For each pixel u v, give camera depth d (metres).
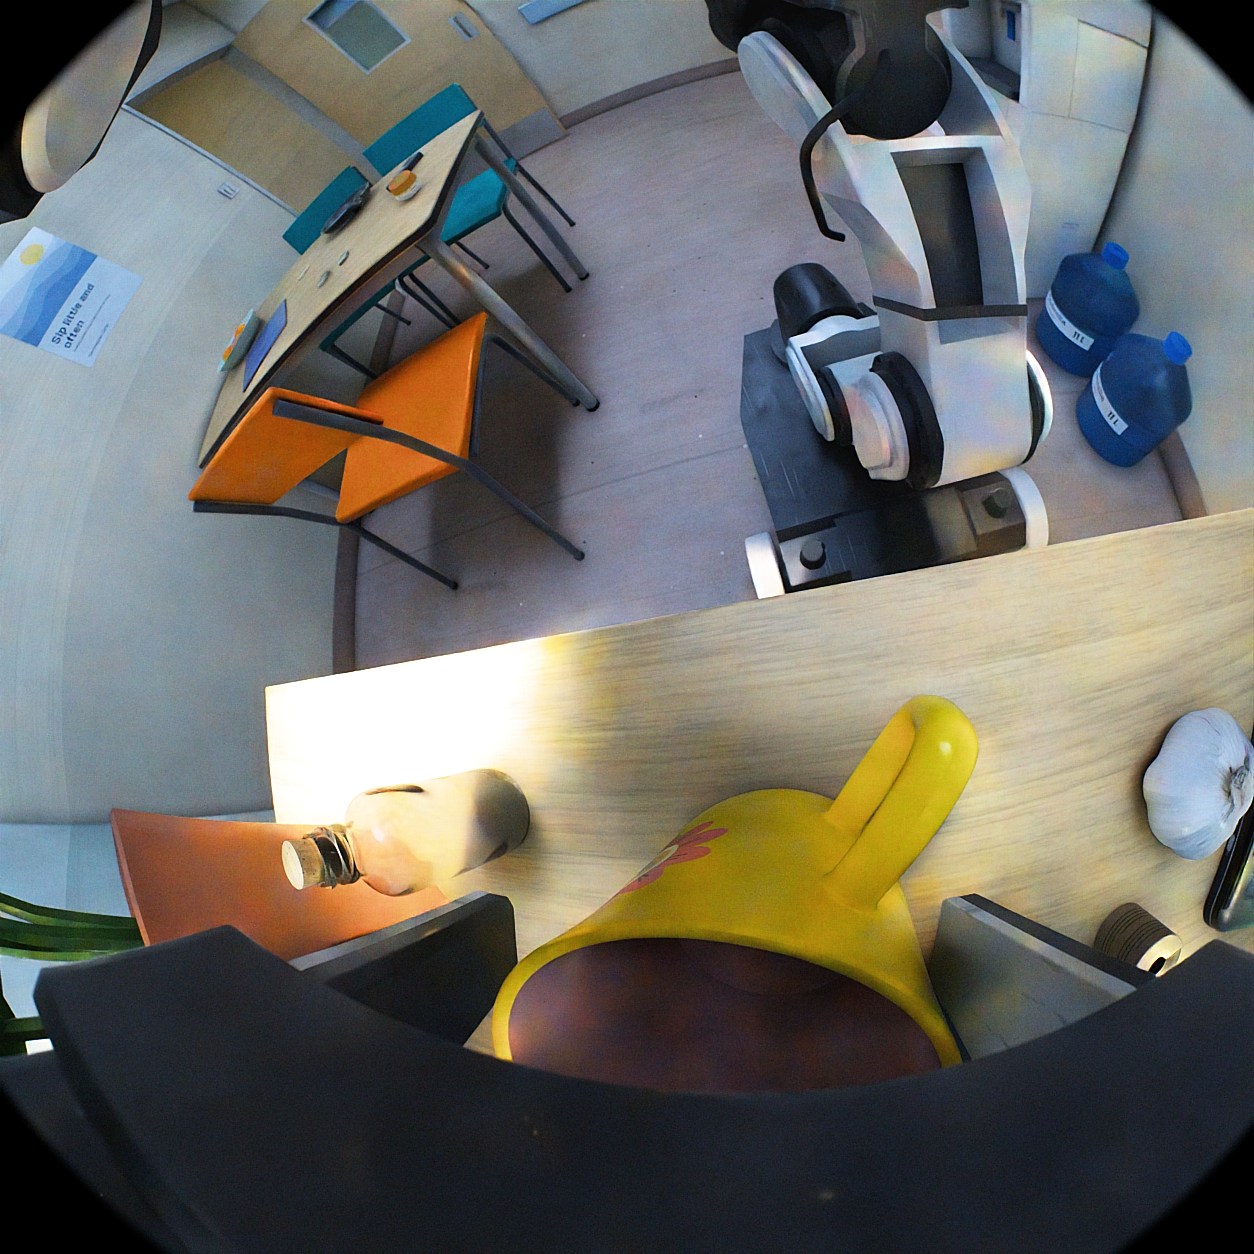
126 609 0.703
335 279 0.632
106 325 0.498
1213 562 0.079
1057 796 0.103
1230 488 0.359
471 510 1.339
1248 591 0.068
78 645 0.545
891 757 0.087
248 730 1.041
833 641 0.143
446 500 1.396
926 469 0.348
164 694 0.793
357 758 0.230
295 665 1.255
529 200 0.968
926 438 0.321
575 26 0.970
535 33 0.980
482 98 1.293
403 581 1.429
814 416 0.687
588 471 1.185
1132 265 0.396
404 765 0.213
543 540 1.209
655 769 0.161
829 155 0.190
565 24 0.947
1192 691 0.081
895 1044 0.061
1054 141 0.268
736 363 1.060
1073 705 0.106
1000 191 0.156
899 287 0.262
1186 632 0.085
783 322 0.717
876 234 0.229
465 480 1.373
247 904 0.102
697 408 1.086
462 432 0.777
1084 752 0.101
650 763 0.162
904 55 0.100
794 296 0.660
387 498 0.853
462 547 1.331
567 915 0.166
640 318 1.203
